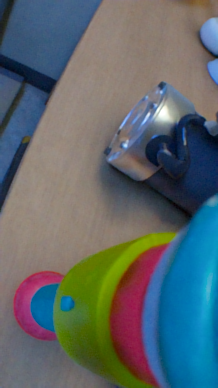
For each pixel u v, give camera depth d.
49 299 0.167
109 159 0.275
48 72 1.238
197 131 0.243
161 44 0.423
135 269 0.087
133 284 0.081
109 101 0.329
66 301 0.103
